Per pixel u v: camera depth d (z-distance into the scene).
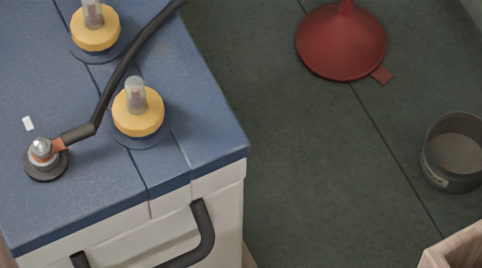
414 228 1.318
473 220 1.323
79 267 0.885
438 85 1.402
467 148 1.362
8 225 0.830
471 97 1.395
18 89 0.880
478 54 1.423
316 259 1.300
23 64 0.890
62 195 0.841
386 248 1.307
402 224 1.320
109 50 0.893
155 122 0.844
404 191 1.339
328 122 1.378
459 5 1.455
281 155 1.358
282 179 1.344
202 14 1.444
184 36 0.903
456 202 1.333
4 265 1.231
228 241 1.015
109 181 0.847
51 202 0.839
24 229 0.829
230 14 1.445
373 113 1.384
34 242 0.831
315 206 1.330
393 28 1.438
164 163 0.854
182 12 1.445
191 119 0.870
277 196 1.335
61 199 0.840
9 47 0.897
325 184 1.342
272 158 1.356
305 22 1.422
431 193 1.338
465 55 1.422
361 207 1.329
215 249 1.017
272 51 1.421
